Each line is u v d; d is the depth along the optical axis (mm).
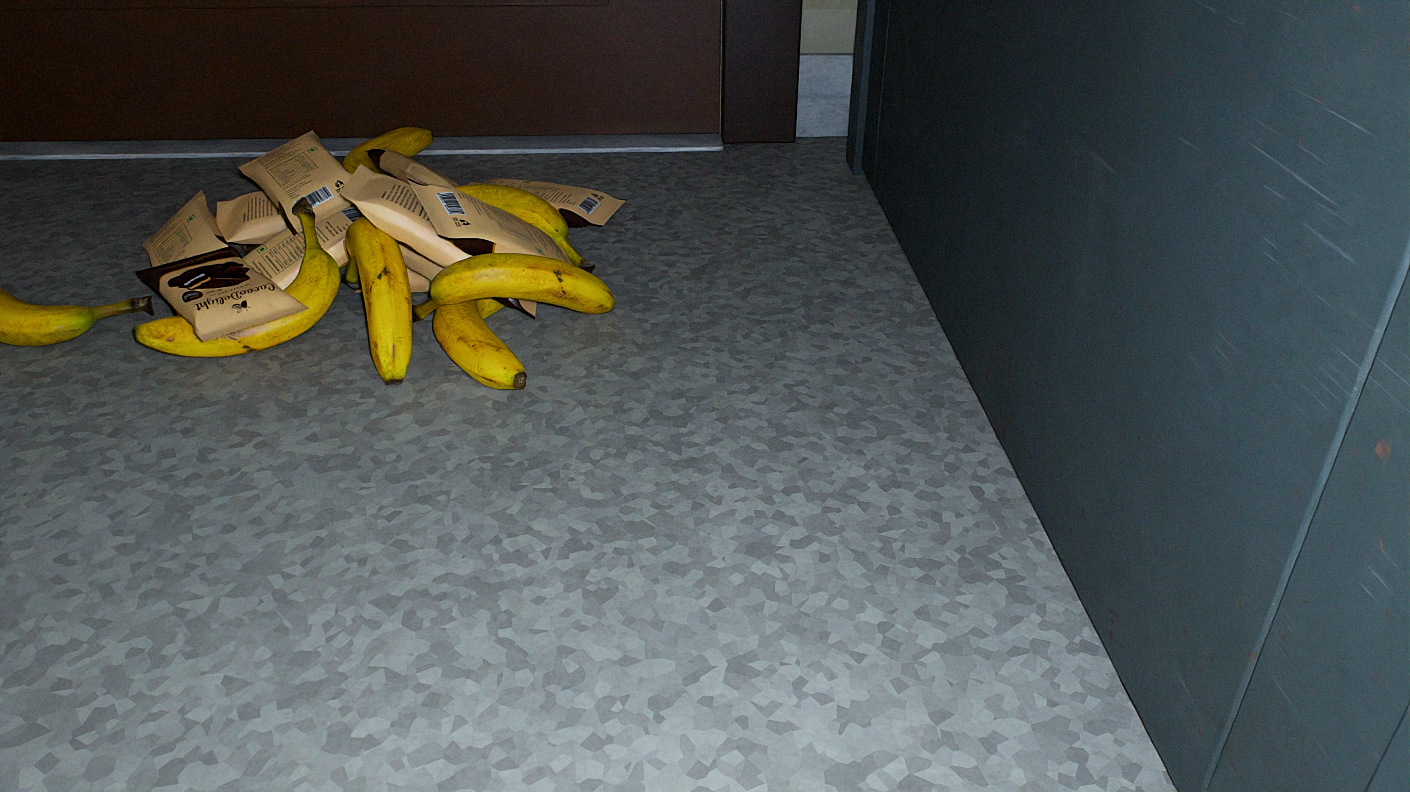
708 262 994
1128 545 525
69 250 1014
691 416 768
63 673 555
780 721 529
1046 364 631
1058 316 610
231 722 527
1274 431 398
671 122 1285
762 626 586
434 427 754
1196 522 458
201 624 586
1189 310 460
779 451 730
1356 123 348
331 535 652
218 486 694
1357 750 355
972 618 591
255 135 1270
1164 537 487
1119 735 522
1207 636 451
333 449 731
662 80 1258
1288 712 393
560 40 1228
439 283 812
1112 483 542
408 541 647
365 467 713
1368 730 349
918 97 921
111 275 967
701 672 557
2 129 1252
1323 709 372
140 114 1250
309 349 850
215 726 525
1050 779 500
